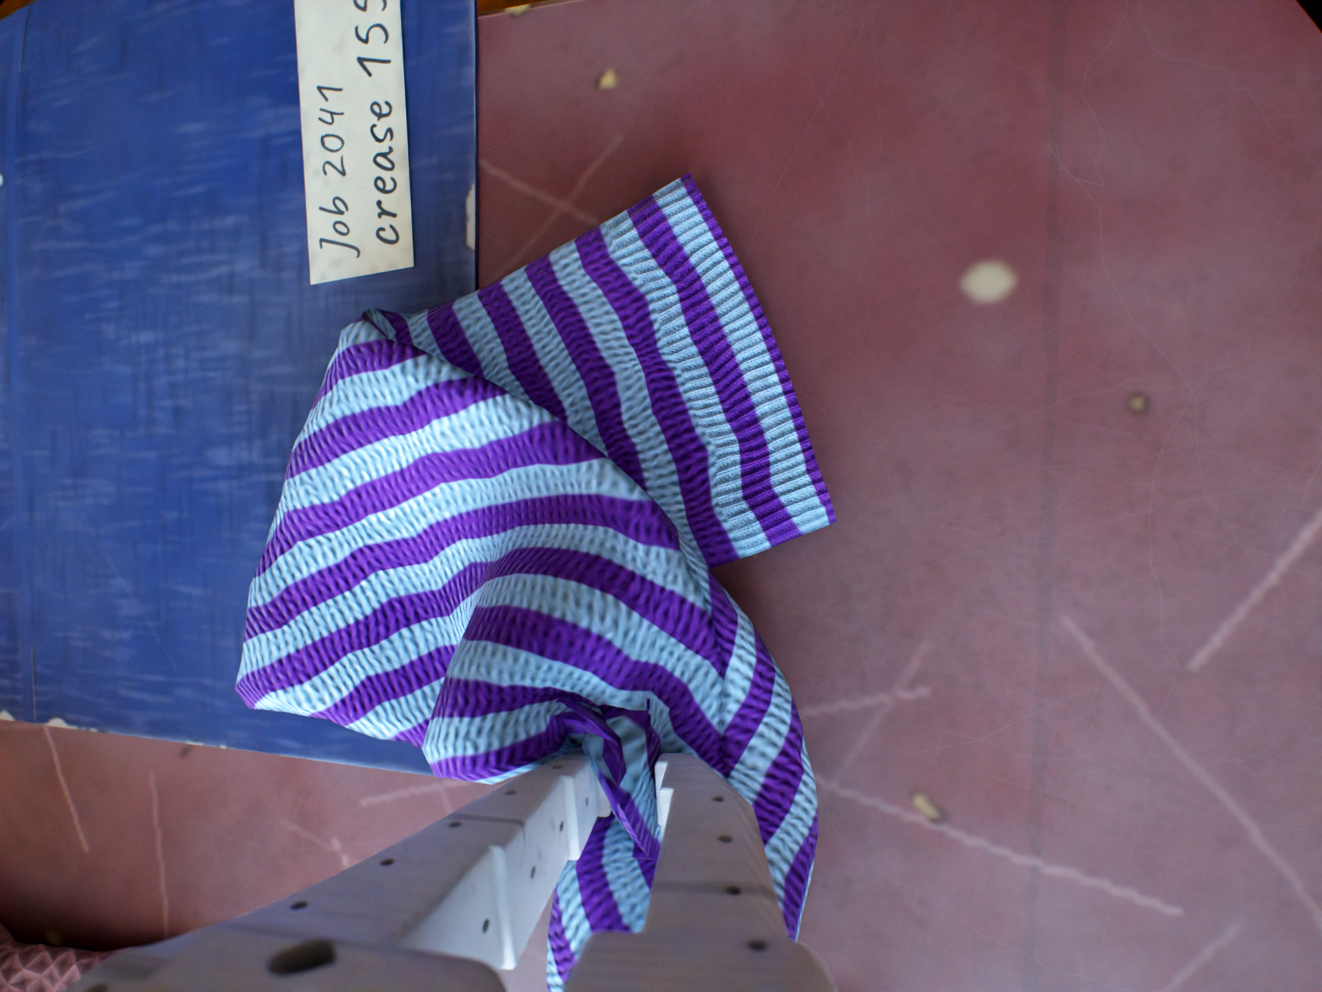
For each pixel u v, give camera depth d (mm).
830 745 125
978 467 116
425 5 138
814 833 107
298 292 150
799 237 122
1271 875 107
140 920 174
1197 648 108
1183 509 108
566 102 132
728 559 118
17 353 174
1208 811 109
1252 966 108
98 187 164
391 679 123
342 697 122
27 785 183
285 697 121
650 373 122
